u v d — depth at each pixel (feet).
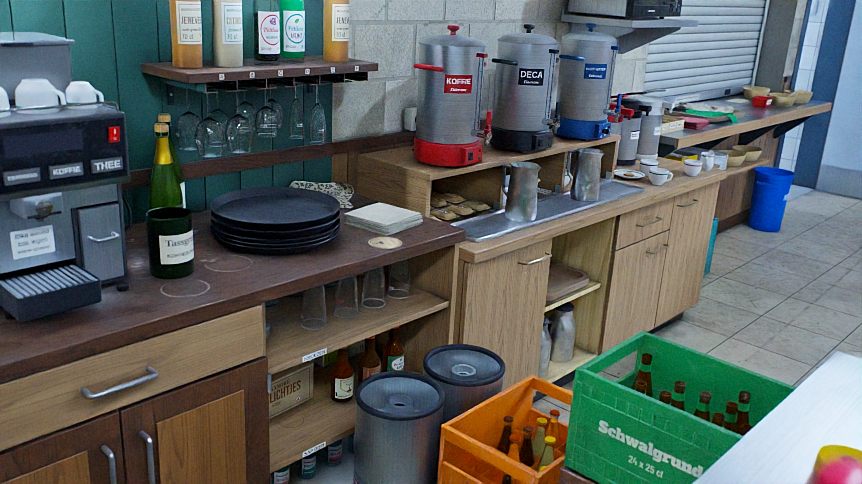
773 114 16.116
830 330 13.194
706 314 13.566
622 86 13.345
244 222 6.645
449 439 6.563
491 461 6.280
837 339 12.862
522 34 9.435
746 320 13.409
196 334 5.746
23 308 5.087
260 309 6.124
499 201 9.541
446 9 9.767
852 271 16.086
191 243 6.196
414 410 7.055
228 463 6.277
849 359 5.417
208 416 6.007
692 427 5.254
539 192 10.464
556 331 10.592
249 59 7.731
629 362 11.692
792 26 18.276
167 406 5.724
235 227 6.904
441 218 9.029
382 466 6.661
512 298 8.971
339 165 9.110
